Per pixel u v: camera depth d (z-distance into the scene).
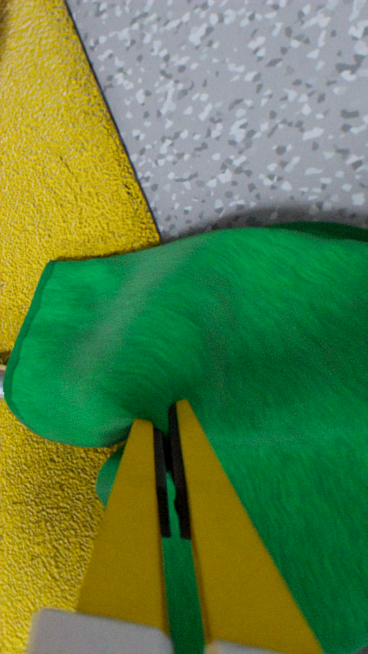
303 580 0.137
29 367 0.164
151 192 0.169
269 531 0.144
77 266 0.169
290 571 0.140
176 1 0.169
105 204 0.174
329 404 0.120
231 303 0.126
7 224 0.192
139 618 0.065
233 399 0.125
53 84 0.185
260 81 0.157
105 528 0.080
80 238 0.178
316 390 0.120
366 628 0.130
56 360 0.157
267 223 0.154
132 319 0.126
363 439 0.124
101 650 0.059
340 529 0.132
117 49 0.177
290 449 0.136
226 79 0.161
